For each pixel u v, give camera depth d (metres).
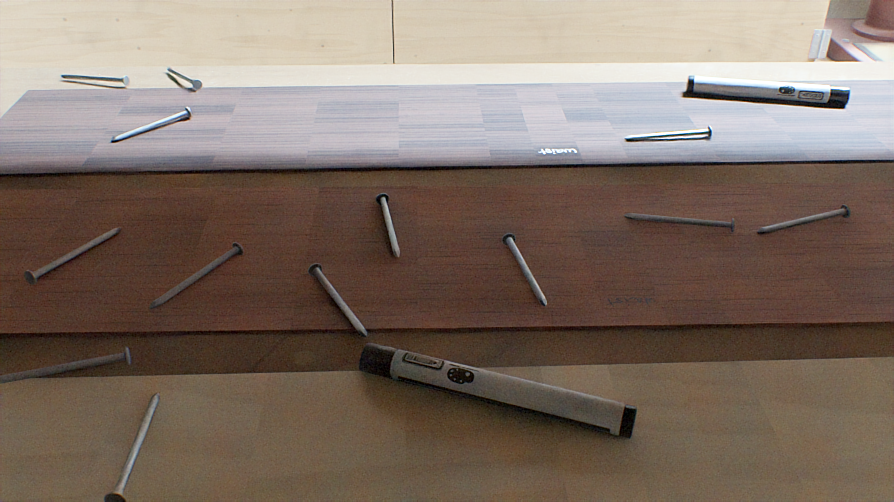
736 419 0.297
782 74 0.591
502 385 0.296
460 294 0.360
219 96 0.544
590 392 0.308
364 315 0.347
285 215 0.416
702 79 0.546
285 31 1.702
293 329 0.339
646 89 0.559
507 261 0.382
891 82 0.574
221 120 0.512
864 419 0.297
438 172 0.460
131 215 0.415
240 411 0.299
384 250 0.389
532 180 0.453
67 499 0.265
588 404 0.287
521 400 0.293
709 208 0.424
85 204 0.424
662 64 0.606
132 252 0.386
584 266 0.379
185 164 0.462
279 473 0.275
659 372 0.318
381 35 1.714
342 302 0.348
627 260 0.383
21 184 0.446
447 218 0.414
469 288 0.364
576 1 1.692
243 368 0.322
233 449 0.283
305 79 0.576
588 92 0.554
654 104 0.538
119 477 0.267
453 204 0.426
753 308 0.353
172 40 1.703
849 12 2.385
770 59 1.773
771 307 0.354
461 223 0.410
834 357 0.329
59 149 0.477
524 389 0.294
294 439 0.287
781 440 0.288
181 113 0.509
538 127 0.506
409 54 1.737
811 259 0.385
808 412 0.300
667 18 1.718
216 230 0.403
